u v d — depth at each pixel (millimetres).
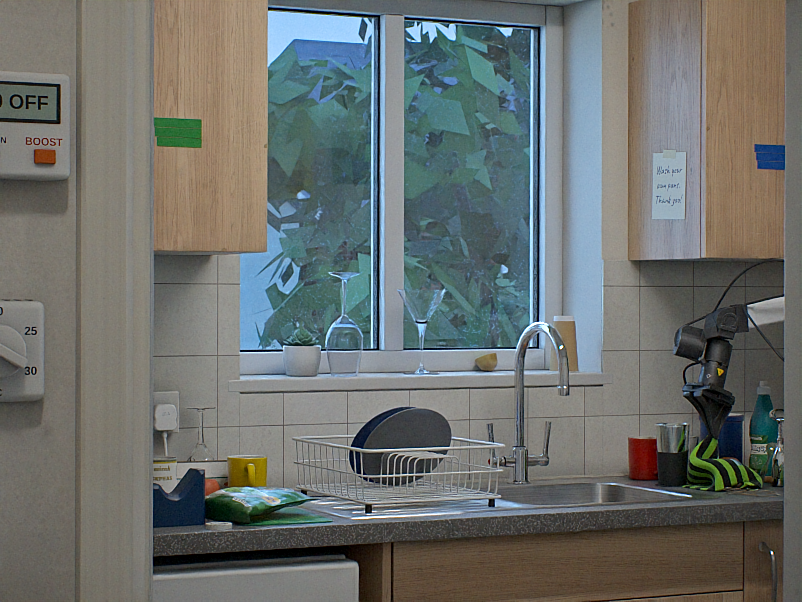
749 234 4344
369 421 4011
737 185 4330
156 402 4017
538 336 4696
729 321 4253
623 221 4566
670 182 4409
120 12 1694
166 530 3472
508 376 4420
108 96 1689
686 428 4295
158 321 4054
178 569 3472
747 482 4213
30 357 1658
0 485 1667
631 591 3892
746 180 4340
